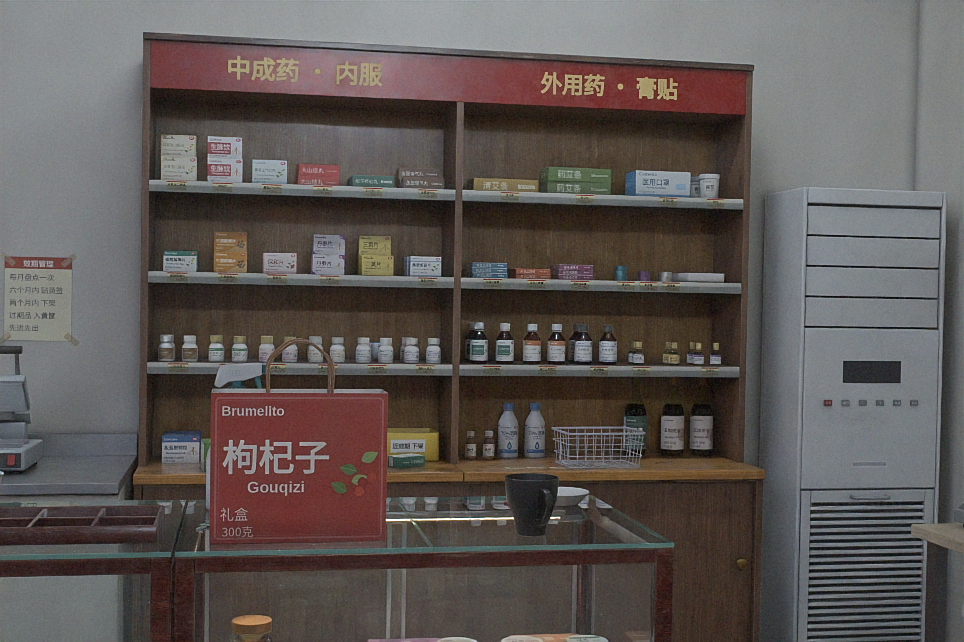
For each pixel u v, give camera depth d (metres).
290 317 4.070
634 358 4.041
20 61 3.912
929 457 4.137
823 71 4.388
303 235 4.069
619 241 4.259
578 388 4.248
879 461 4.105
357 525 2.038
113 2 3.957
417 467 3.831
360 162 4.095
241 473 2.003
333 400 2.025
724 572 3.941
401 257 4.128
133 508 2.176
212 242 4.019
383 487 2.044
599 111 4.039
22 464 3.526
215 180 3.788
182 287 4.006
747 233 4.068
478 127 4.162
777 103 4.361
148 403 3.815
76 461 3.831
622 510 3.876
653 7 4.271
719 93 4.037
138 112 3.980
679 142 4.287
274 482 2.012
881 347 4.095
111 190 3.972
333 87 3.817
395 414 4.140
